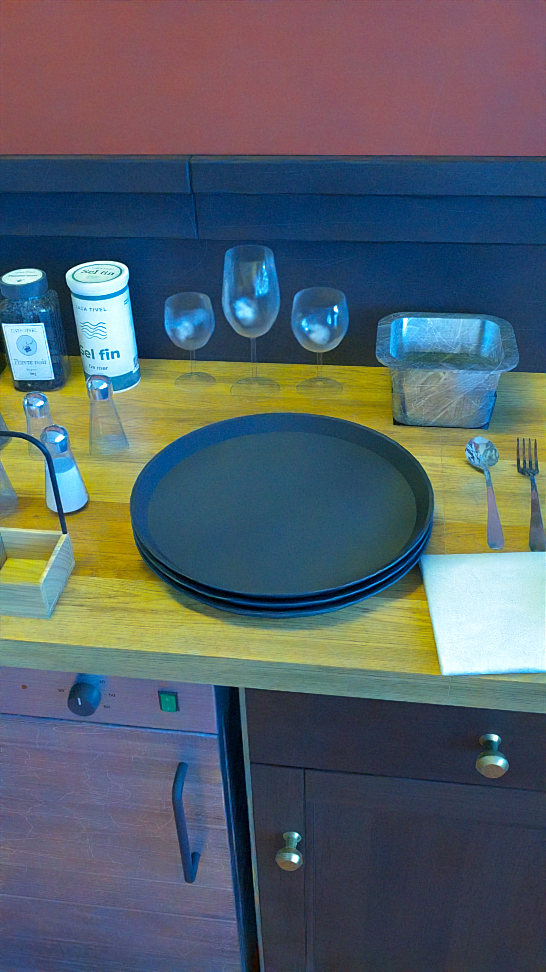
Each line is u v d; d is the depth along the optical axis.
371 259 1.176
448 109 1.052
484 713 0.844
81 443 1.125
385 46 1.022
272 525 0.923
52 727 0.965
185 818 1.033
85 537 0.967
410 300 1.202
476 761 0.843
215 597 0.843
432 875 1.033
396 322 1.165
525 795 0.909
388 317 1.169
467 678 0.784
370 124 1.075
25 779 1.033
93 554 0.942
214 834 1.044
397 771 0.916
